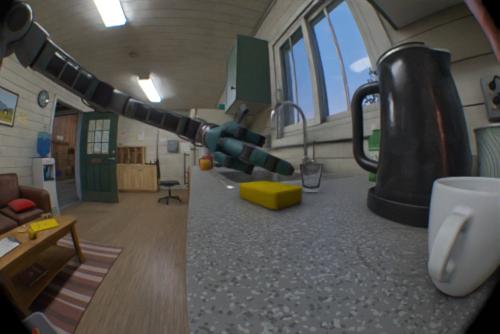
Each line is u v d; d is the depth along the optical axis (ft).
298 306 0.175
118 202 8.926
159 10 3.695
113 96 1.479
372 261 0.243
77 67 0.992
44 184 3.473
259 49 4.316
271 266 0.295
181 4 3.672
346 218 0.522
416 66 0.330
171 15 4.095
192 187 1.254
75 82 0.977
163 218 7.548
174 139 15.631
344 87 2.182
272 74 4.160
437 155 0.289
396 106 0.445
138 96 11.180
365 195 0.819
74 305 1.027
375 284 0.173
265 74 4.355
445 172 0.260
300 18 2.777
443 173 0.266
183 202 11.003
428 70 0.293
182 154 15.913
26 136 2.681
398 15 0.795
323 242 0.376
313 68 2.669
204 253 0.343
